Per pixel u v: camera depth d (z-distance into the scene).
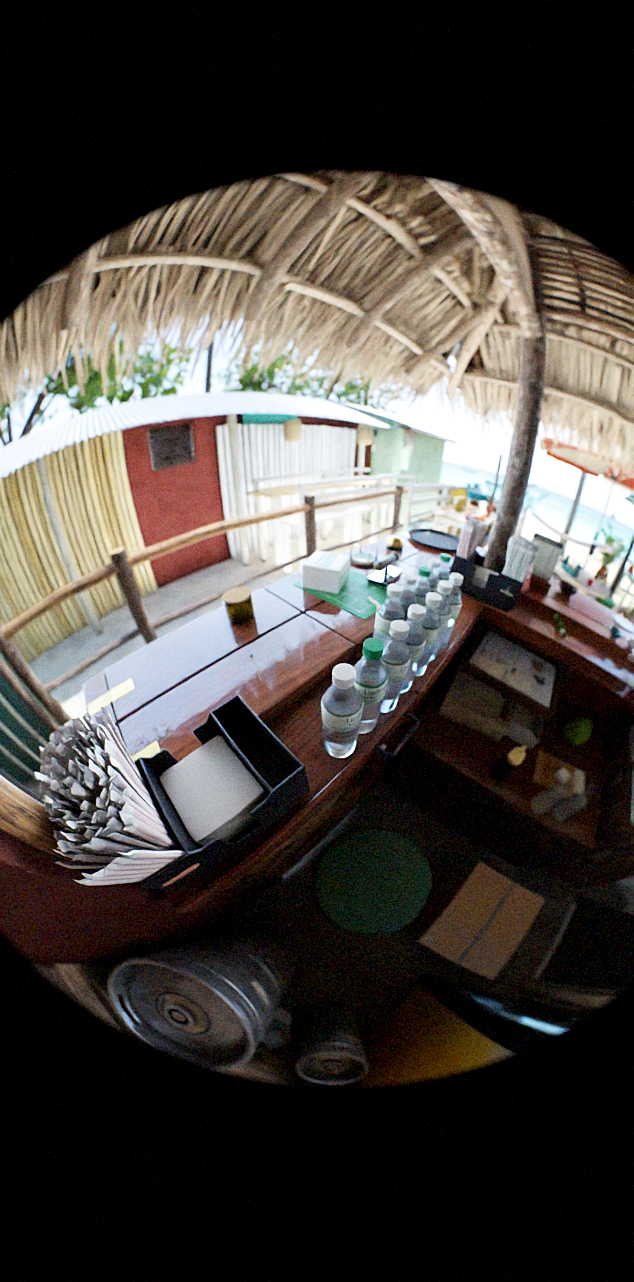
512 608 0.839
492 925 0.528
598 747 0.841
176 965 0.173
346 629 0.693
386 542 1.173
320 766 0.441
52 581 1.824
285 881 0.932
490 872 0.738
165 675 0.531
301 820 0.362
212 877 0.261
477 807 0.890
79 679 1.763
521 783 0.786
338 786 0.423
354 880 0.574
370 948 0.648
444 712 1.049
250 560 3.784
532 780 0.786
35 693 0.924
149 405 1.961
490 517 3.256
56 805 0.114
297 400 3.532
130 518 2.372
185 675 0.537
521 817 0.728
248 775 0.323
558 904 0.619
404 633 0.424
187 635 0.646
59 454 1.289
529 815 0.686
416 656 0.507
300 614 0.747
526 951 0.445
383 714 0.536
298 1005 0.345
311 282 0.383
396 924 0.451
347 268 0.351
